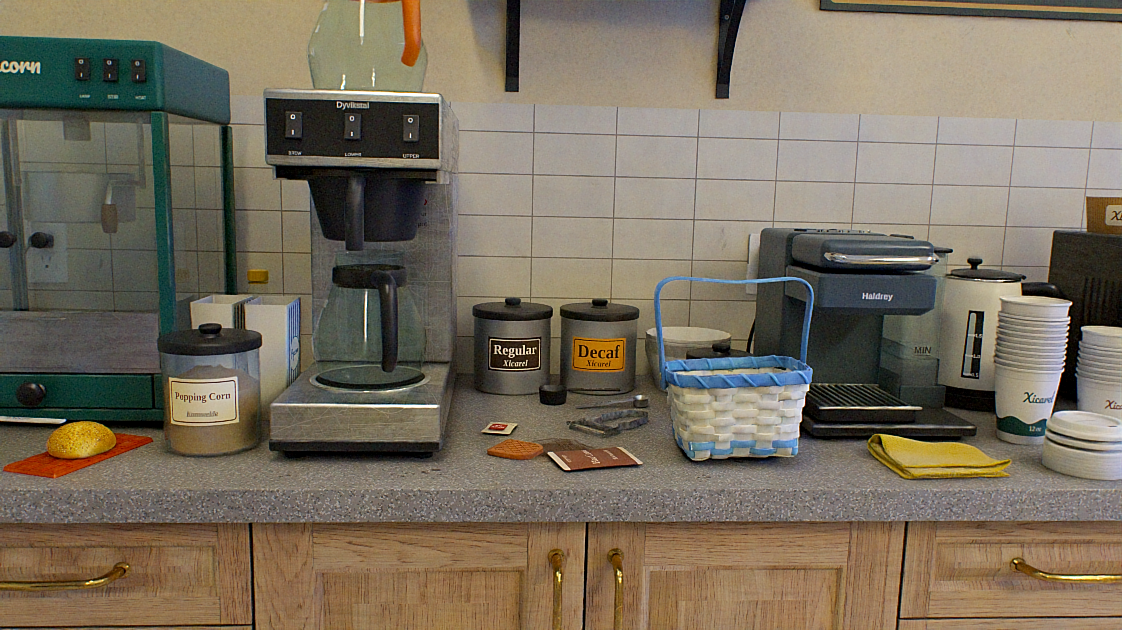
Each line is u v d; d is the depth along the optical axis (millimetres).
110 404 1187
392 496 992
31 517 969
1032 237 1658
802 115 1593
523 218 1589
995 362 1268
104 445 1064
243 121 1531
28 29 1485
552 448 1157
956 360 1436
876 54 1585
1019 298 1268
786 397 1076
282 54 1518
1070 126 1629
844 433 1218
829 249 1190
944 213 1639
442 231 1296
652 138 1582
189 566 1032
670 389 1119
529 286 1609
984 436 1267
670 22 1552
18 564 1019
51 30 1487
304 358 1603
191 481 1000
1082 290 1462
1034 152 1632
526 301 1613
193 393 1069
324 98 1021
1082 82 1618
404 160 1038
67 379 1178
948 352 1446
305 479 1016
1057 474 1101
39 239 1127
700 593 1082
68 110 1160
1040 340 1192
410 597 1058
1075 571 1112
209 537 1027
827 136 1602
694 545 1068
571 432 1236
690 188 1601
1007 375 1225
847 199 1623
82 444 1043
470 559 1052
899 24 1579
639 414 1324
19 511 967
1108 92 1624
